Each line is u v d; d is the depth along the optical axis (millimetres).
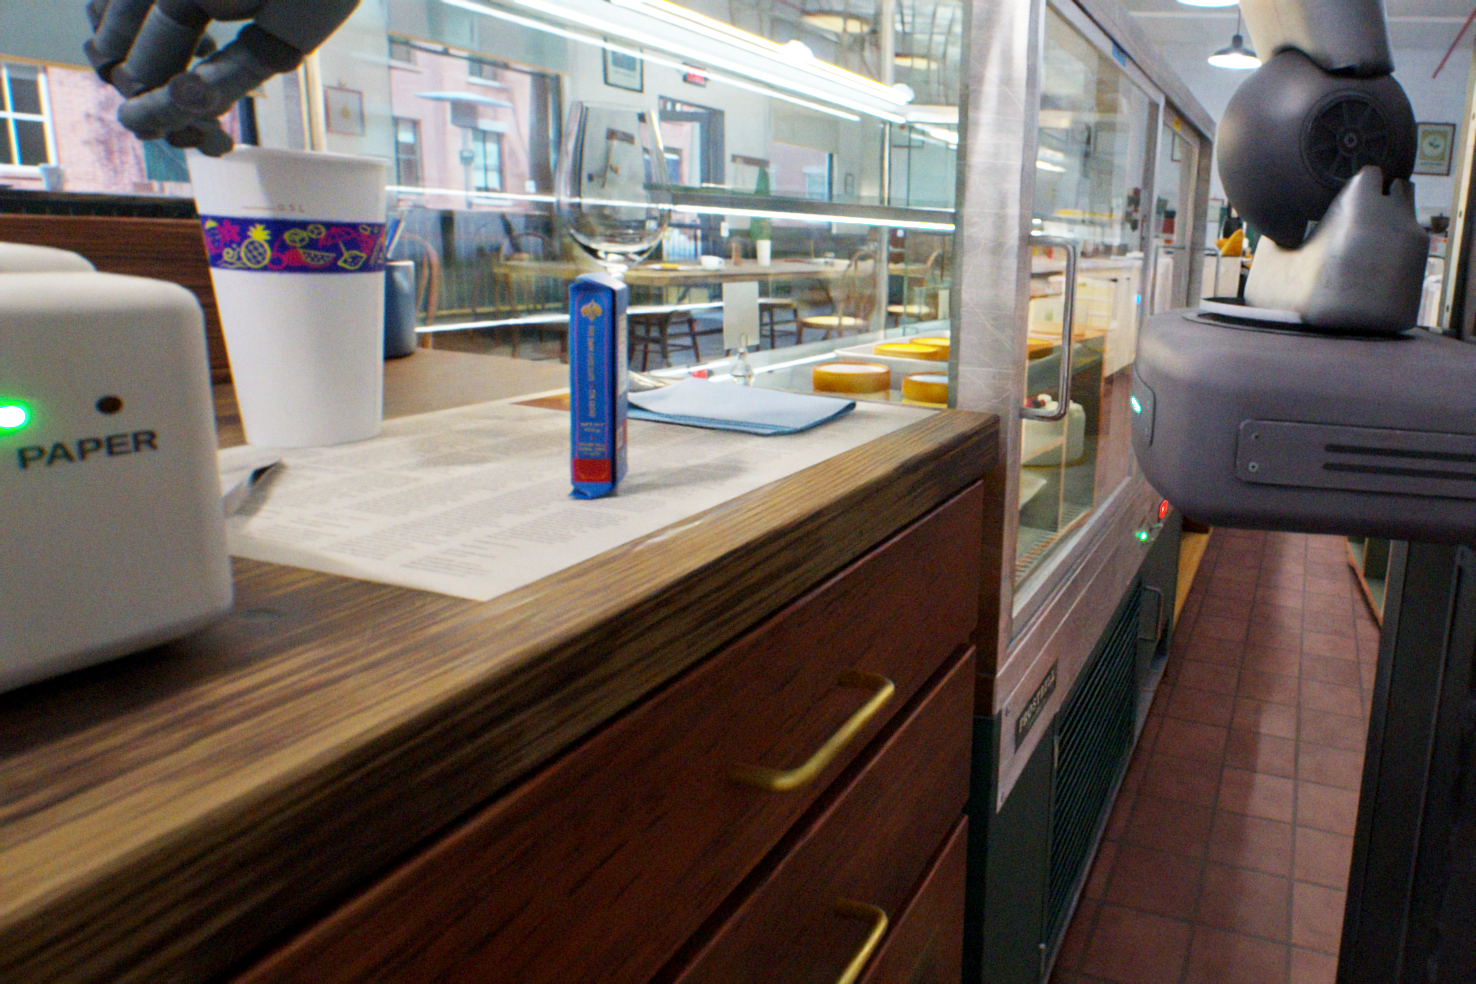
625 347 473
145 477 268
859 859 573
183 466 276
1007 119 744
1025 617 924
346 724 254
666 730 375
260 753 239
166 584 275
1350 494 380
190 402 276
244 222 479
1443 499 380
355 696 268
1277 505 381
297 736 247
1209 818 1696
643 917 374
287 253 489
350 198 505
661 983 402
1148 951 1369
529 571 366
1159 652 2135
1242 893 1506
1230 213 4118
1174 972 1333
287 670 280
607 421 456
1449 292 572
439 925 280
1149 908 1457
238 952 225
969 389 790
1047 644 1000
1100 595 1260
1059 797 1166
